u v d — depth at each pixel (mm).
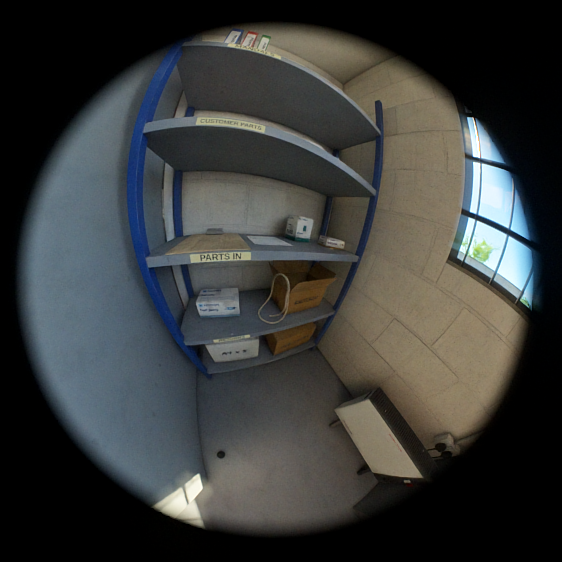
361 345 553
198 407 407
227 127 128
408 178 224
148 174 203
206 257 270
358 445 190
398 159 219
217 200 460
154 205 301
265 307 643
